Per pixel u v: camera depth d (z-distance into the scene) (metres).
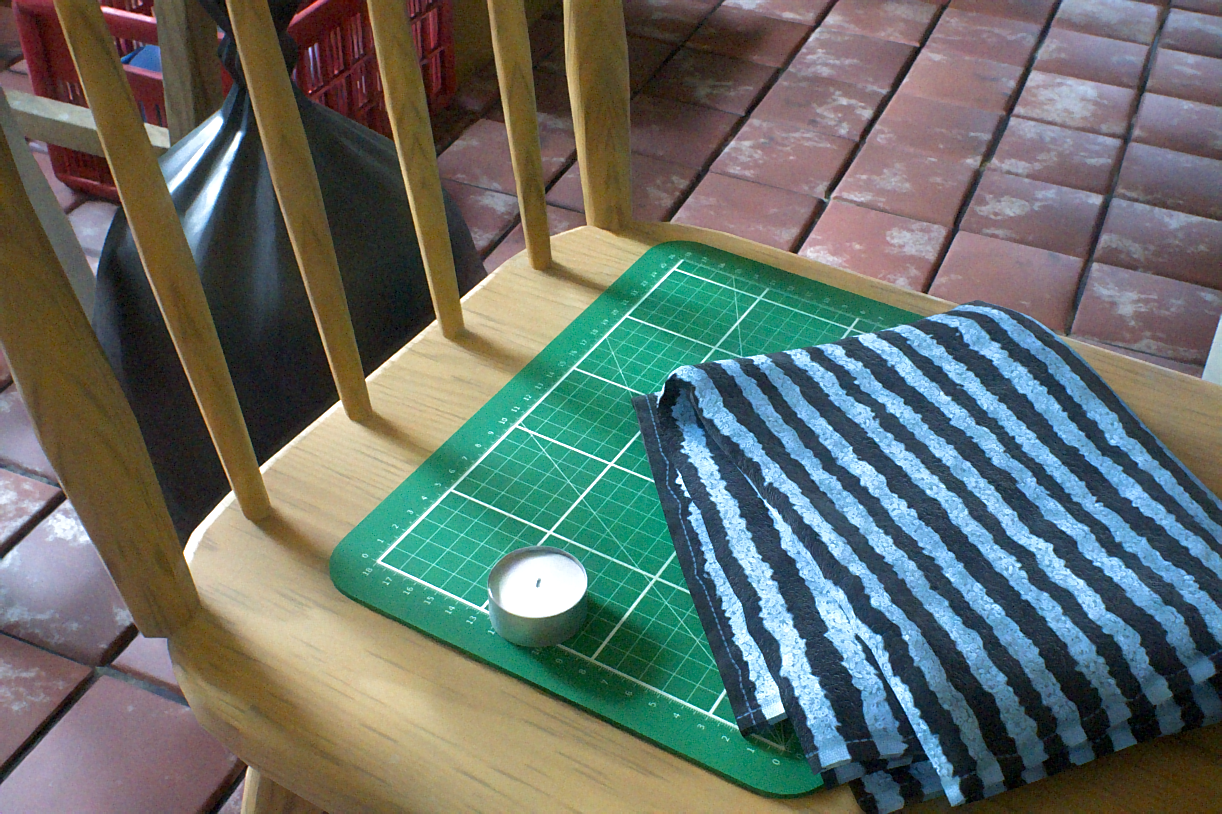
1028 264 1.623
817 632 0.524
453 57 1.830
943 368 0.635
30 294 0.460
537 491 0.614
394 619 0.557
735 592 0.545
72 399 0.482
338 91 1.613
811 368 0.630
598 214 0.782
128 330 1.006
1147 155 1.834
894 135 1.851
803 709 0.503
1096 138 1.865
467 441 0.638
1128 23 2.154
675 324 0.714
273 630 0.551
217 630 0.550
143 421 1.025
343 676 0.535
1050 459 0.596
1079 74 2.014
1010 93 1.958
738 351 0.698
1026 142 1.849
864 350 0.643
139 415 1.025
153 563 0.530
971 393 0.624
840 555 0.538
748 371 0.617
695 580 0.564
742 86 1.945
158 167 0.513
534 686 0.534
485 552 0.585
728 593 0.554
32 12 1.528
